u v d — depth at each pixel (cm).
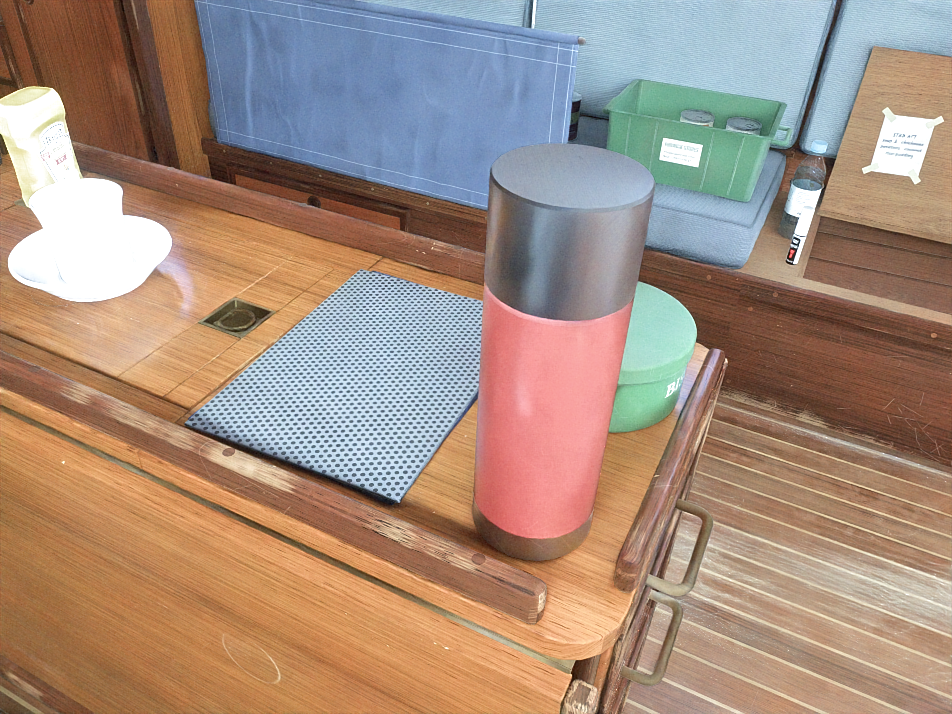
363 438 58.4
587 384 41.7
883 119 177.6
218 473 53.4
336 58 176.9
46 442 60.8
